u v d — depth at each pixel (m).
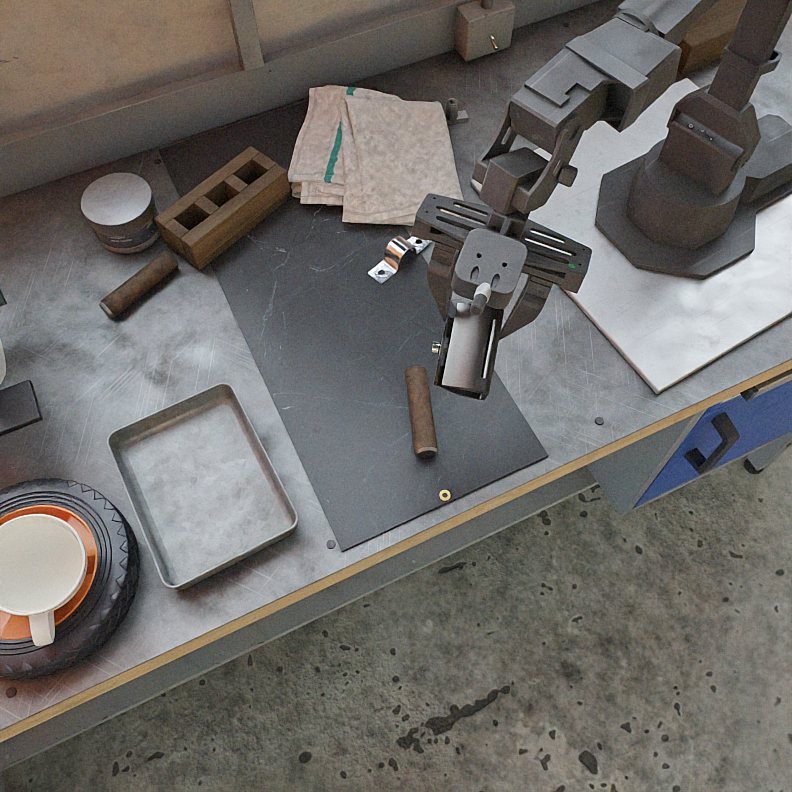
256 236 1.025
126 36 1.019
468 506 0.844
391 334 0.949
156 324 0.962
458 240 0.652
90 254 1.016
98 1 0.967
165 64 1.075
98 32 0.998
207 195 1.000
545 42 1.215
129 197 0.984
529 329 0.955
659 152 0.973
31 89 1.020
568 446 0.878
